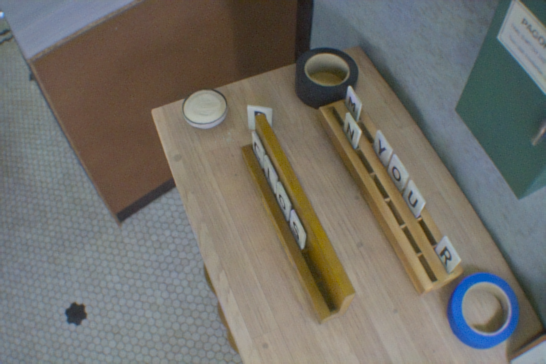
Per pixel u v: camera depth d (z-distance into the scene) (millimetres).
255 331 659
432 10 698
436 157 813
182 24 1258
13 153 1923
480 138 575
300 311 675
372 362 633
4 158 1909
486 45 504
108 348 1500
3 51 2279
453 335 649
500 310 665
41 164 1891
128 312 1569
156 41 1240
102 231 1731
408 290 688
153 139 1519
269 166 719
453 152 781
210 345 1514
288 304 680
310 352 643
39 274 1634
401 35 811
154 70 1311
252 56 1554
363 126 817
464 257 714
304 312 674
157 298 1598
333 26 1063
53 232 1726
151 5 1143
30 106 2062
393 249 724
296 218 673
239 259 717
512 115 502
